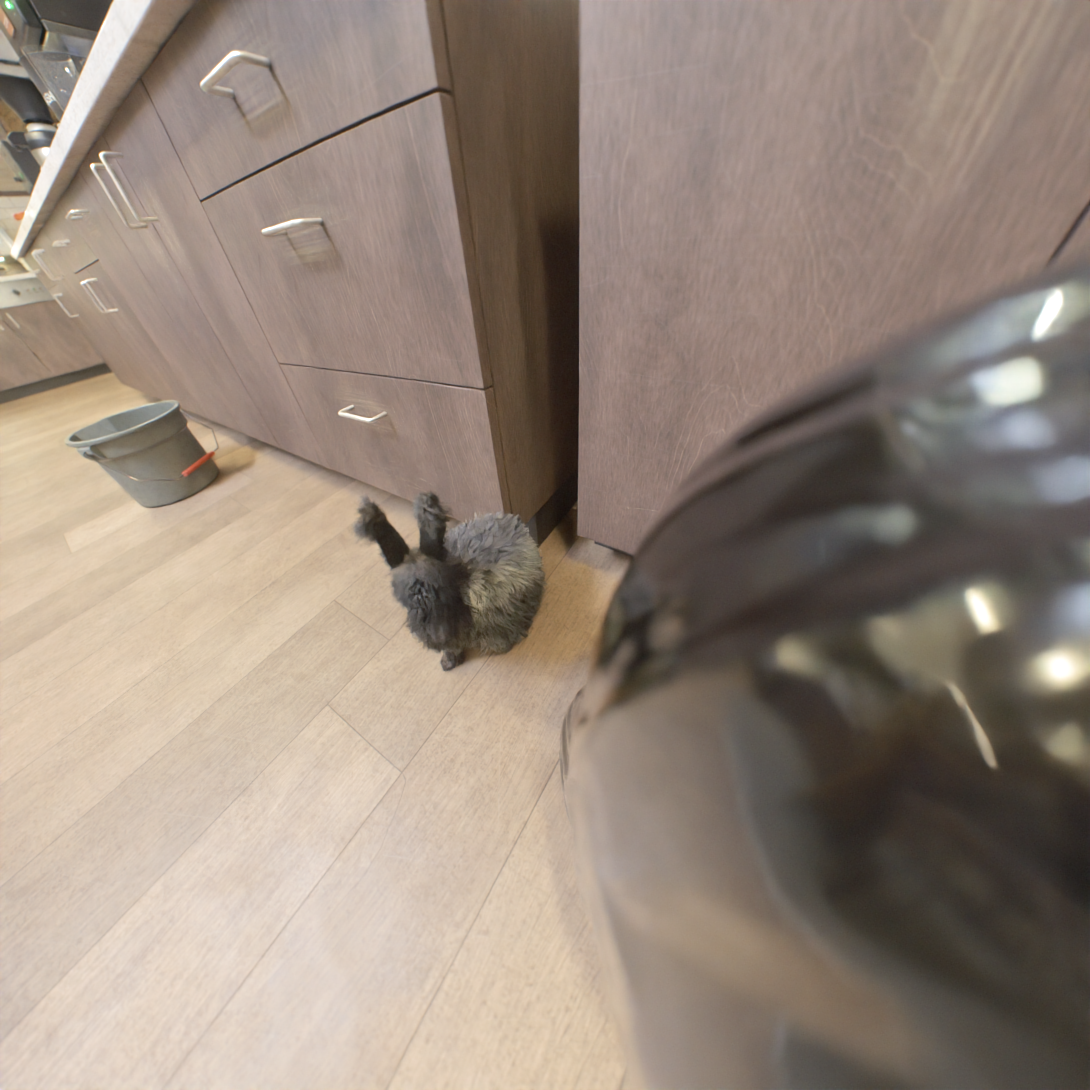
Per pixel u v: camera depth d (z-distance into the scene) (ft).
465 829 1.296
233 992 0.954
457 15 0.817
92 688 1.790
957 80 0.570
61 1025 0.886
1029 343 0.194
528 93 1.109
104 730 1.608
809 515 0.244
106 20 1.134
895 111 0.633
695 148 0.835
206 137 1.370
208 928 1.068
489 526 1.678
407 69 0.858
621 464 1.622
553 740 1.544
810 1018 0.170
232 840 1.268
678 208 0.936
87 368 9.181
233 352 2.591
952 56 0.557
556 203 1.451
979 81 0.558
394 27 0.808
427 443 1.933
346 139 1.072
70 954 1.005
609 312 1.228
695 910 0.236
